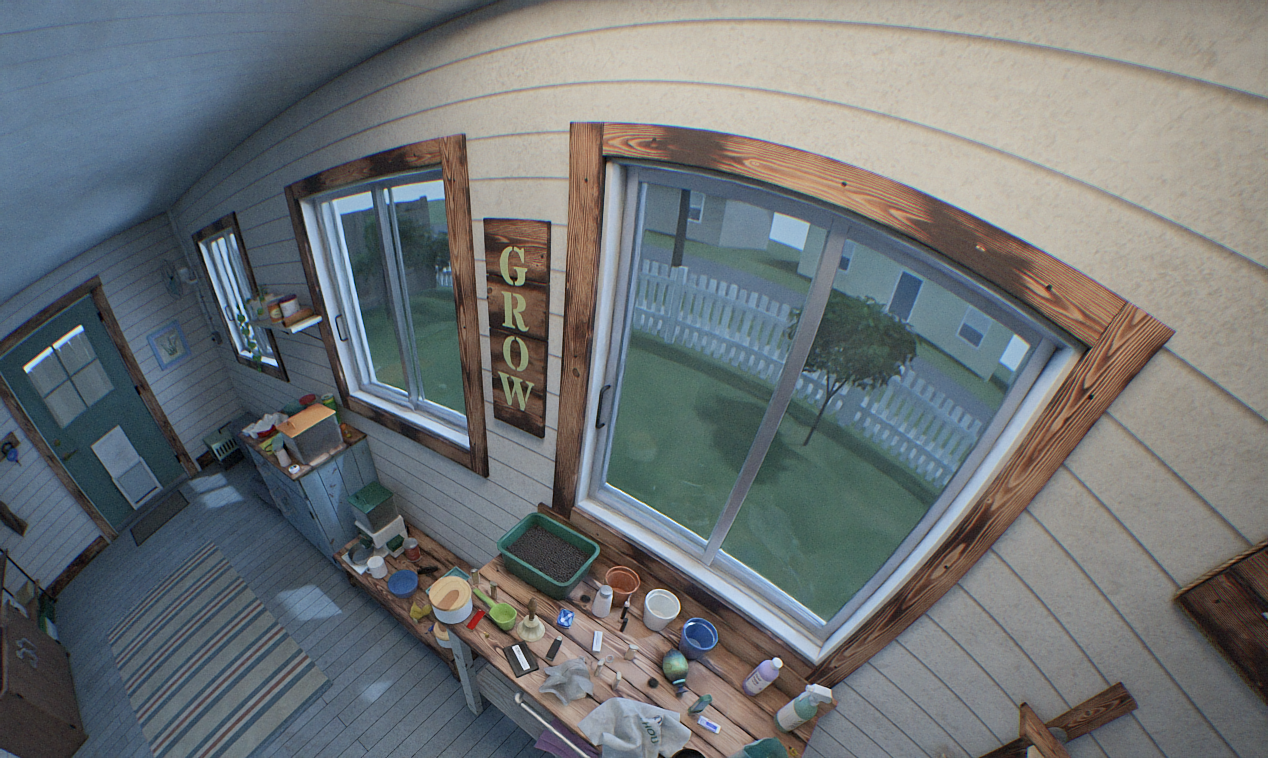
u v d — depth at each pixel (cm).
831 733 108.2
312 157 75.5
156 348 226.2
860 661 84.4
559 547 131.9
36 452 189.2
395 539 215.3
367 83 46.0
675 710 110.2
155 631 235.3
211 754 192.2
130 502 288.2
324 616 235.2
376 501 195.0
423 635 194.5
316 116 59.6
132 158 46.0
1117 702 26.3
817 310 49.3
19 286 96.2
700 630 116.9
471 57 34.3
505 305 89.3
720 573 113.9
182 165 75.2
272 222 112.5
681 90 27.3
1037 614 40.5
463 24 27.2
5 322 109.4
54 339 150.8
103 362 197.2
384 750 194.1
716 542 106.5
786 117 22.6
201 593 249.6
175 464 307.5
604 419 105.1
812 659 98.8
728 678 114.2
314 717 203.3
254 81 35.1
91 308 160.1
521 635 123.0
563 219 63.0
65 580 266.5
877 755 96.9
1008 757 55.6
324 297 135.0
